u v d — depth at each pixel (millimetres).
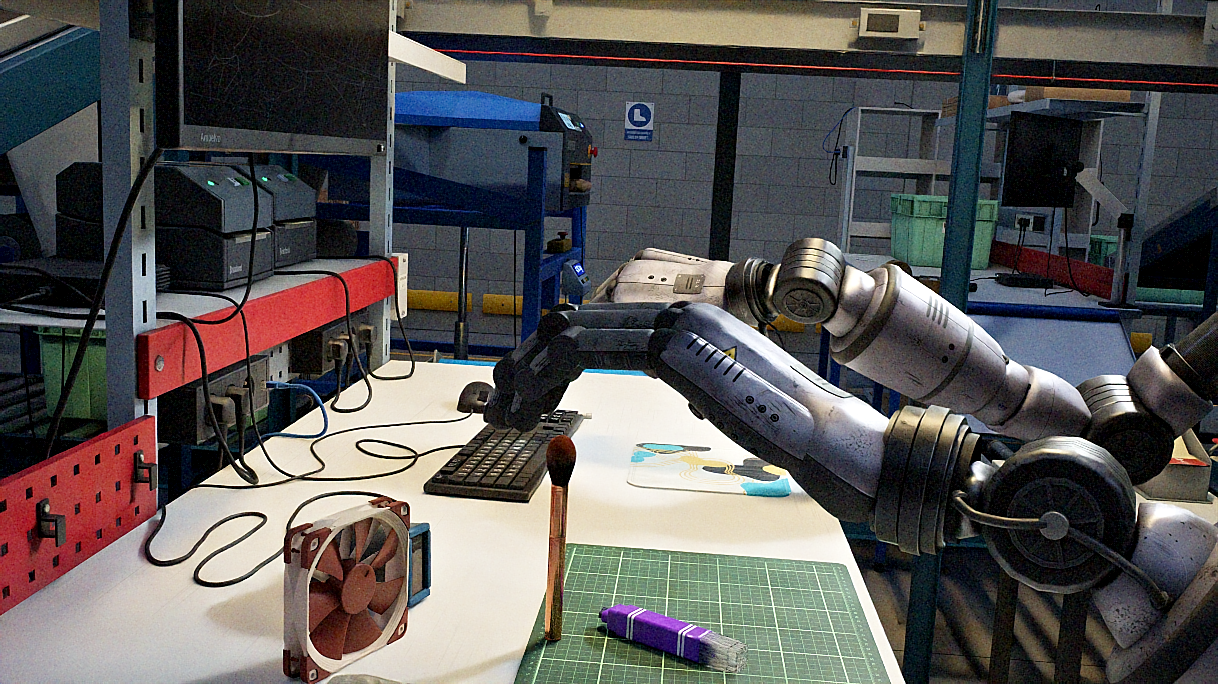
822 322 1438
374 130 1257
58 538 997
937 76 3056
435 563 1130
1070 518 616
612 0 2603
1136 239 3926
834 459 660
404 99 3656
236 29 867
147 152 1179
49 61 1839
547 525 1265
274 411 2783
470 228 8244
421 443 1593
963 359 1408
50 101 1849
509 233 8228
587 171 4192
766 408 670
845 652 964
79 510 1065
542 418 1697
